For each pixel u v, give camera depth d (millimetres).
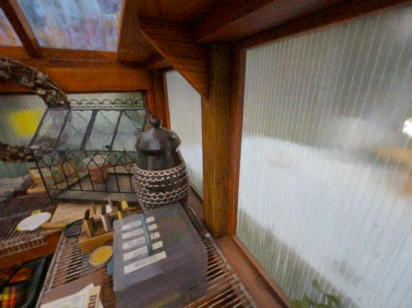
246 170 501
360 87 239
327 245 320
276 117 374
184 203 609
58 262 531
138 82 1064
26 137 972
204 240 609
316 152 309
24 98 920
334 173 288
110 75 993
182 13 353
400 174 218
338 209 292
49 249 664
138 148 521
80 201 772
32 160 916
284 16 267
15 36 826
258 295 455
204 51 442
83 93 1005
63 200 780
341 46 250
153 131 536
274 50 351
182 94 863
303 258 374
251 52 407
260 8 236
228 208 595
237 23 291
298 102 324
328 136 287
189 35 415
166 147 518
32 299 779
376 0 198
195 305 430
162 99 1118
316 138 305
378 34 215
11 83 835
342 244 296
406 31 195
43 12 782
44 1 760
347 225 284
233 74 449
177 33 403
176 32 402
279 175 394
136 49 685
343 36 246
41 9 770
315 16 256
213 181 548
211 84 457
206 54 446
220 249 573
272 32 326
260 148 434
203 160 590
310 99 303
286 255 417
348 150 265
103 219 558
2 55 804
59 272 509
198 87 464
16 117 929
